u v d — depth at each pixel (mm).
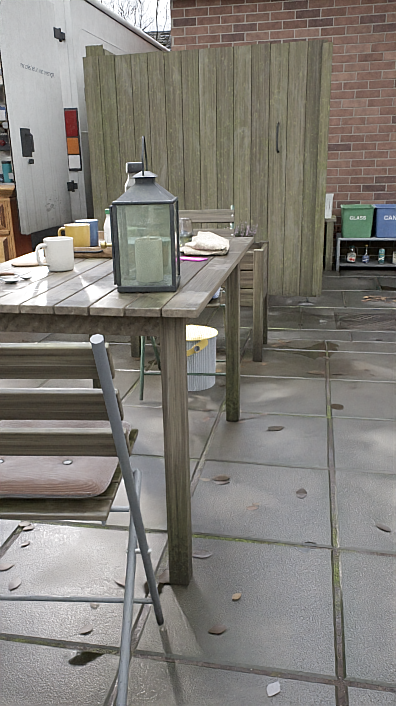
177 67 4212
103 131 4485
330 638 1392
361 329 3811
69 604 1516
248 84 4121
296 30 5587
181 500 1493
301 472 2113
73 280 1605
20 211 4149
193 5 5680
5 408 913
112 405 872
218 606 1496
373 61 5550
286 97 4082
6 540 1777
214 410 2655
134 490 1035
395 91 5588
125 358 3362
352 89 5648
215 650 1365
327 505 1912
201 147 4329
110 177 4576
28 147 4150
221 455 2246
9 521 1868
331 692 1254
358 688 1262
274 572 1612
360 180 5872
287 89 4066
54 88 4556
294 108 4089
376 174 5829
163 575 1605
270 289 4504
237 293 2361
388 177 5817
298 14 5545
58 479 1078
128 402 2756
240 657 1345
